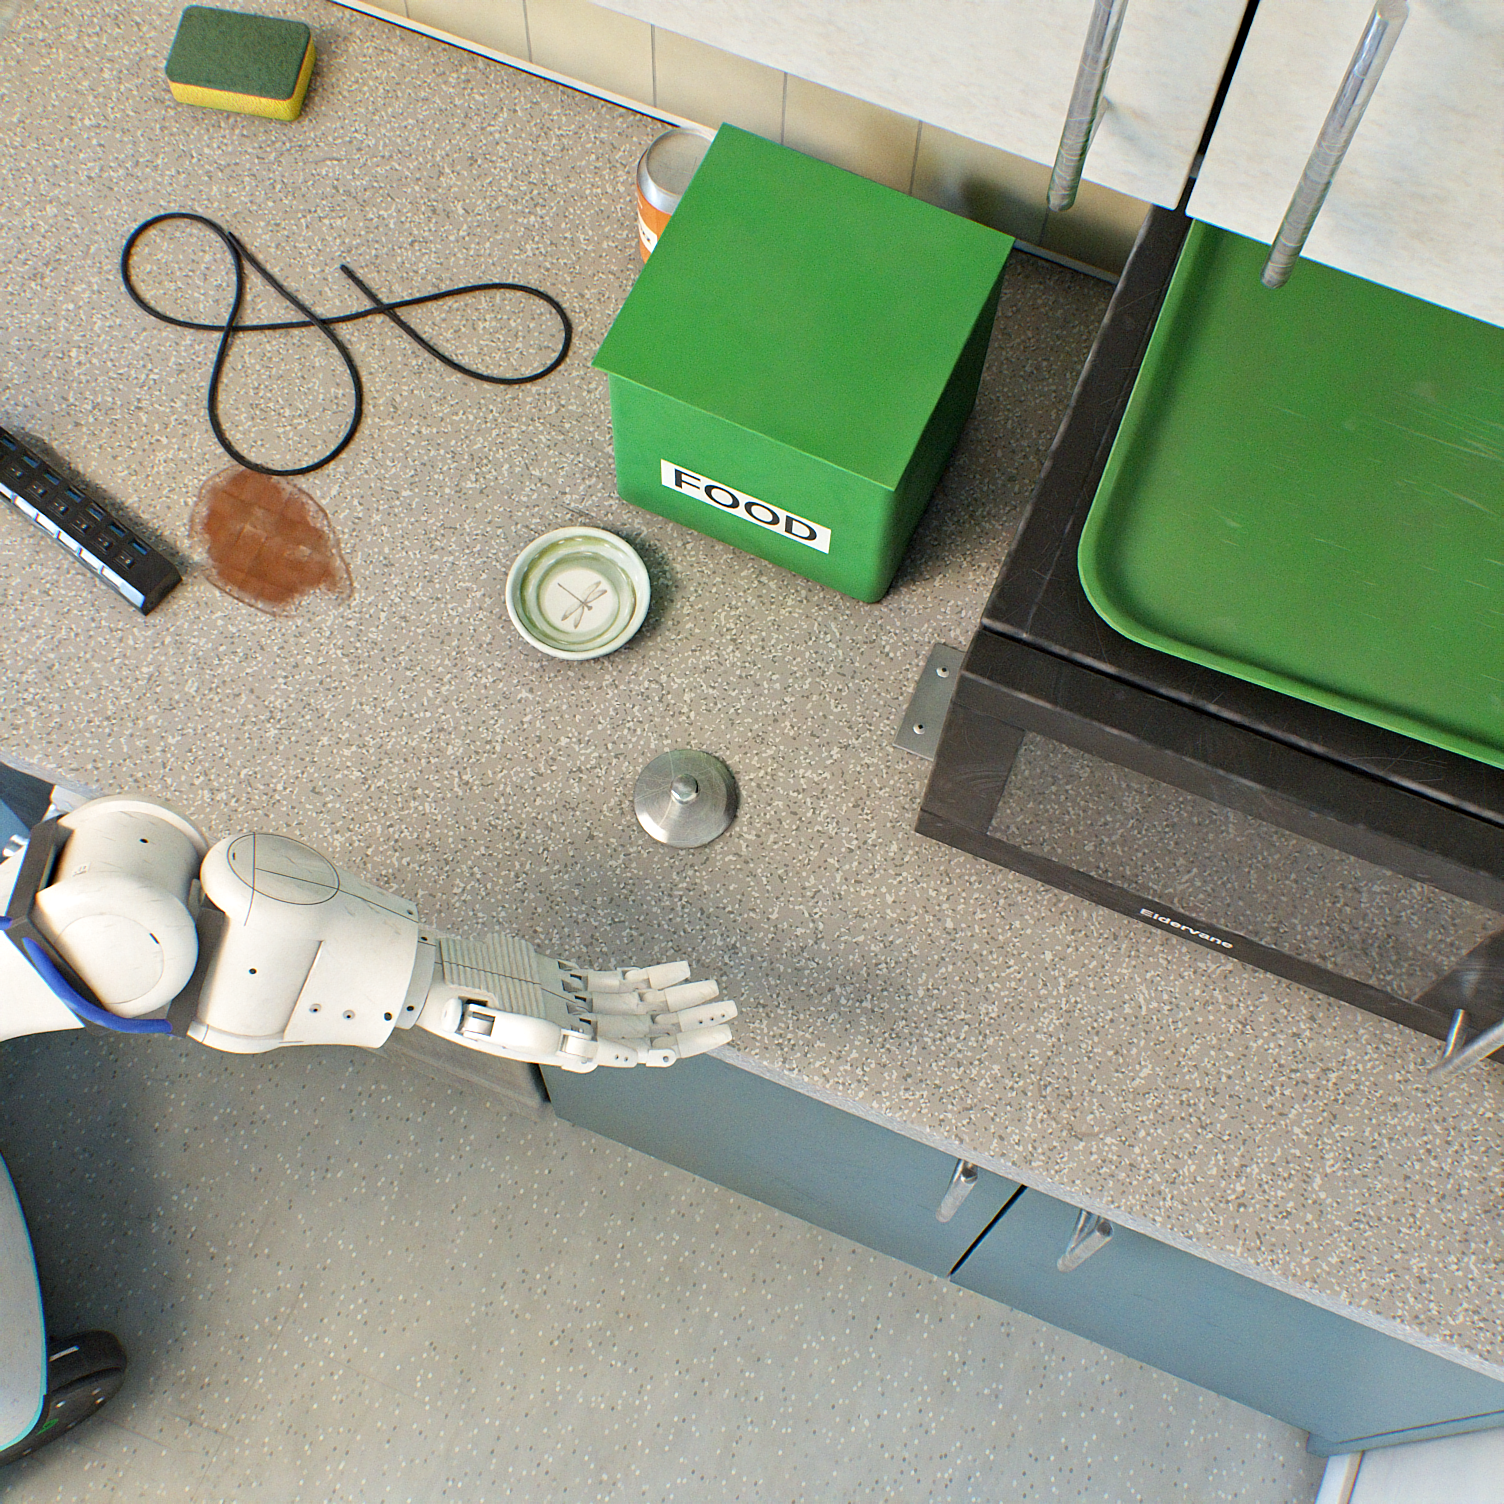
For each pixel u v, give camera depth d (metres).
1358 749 1.163
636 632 1.493
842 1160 1.790
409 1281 2.236
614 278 1.585
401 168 1.613
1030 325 1.579
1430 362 1.239
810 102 1.549
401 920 1.159
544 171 1.614
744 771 1.460
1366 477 1.213
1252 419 1.224
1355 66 0.783
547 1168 2.277
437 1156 2.279
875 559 1.432
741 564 1.511
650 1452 2.184
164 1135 2.280
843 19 0.937
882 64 0.954
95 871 1.101
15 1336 1.910
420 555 1.509
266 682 1.475
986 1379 2.214
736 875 1.436
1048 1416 2.203
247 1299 2.227
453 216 1.600
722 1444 2.188
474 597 1.499
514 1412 2.195
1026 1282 1.962
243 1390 2.197
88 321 1.565
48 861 1.142
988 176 1.544
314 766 1.456
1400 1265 1.360
